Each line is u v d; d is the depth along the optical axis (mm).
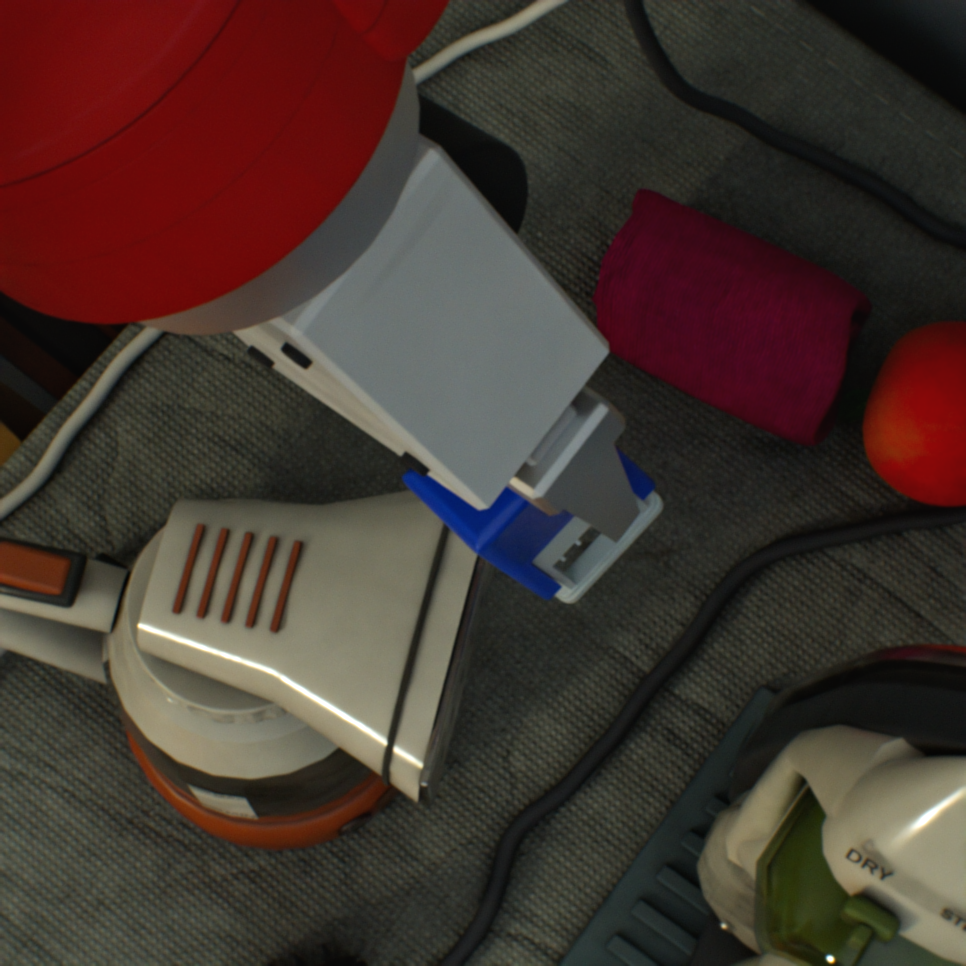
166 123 399
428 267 477
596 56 983
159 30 388
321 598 735
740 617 927
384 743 725
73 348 1712
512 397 515
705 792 908
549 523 589
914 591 929
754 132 957
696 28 985
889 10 1021
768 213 966
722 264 911
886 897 652
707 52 983
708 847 812
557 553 607
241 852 909
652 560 933
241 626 739
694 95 940
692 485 940
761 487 939
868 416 903
